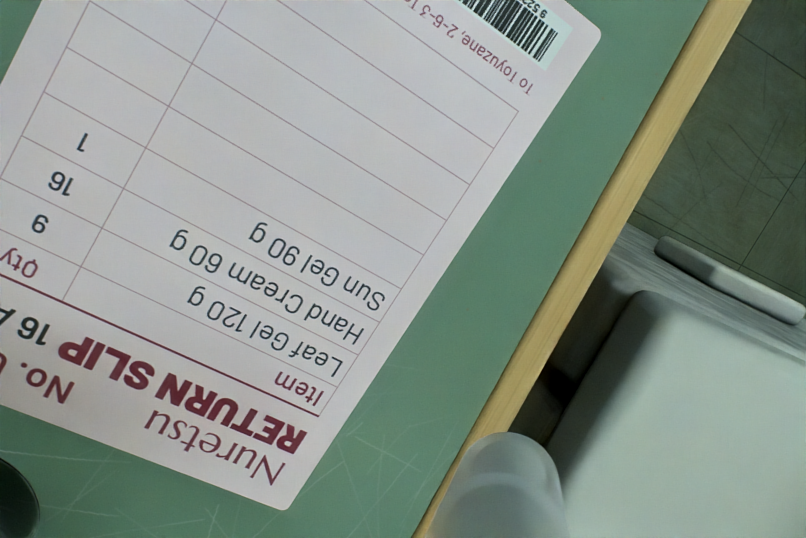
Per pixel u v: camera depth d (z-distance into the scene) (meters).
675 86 0.170
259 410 0.175
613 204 0.178
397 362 0.179
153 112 0.145
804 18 1.050
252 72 0.147
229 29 0.143
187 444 0.173
